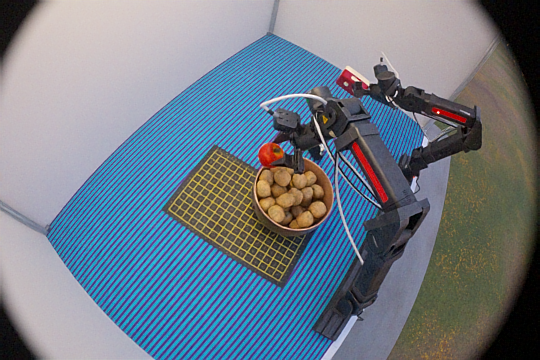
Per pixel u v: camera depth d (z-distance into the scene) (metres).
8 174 0.438
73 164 0.688
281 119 0.540
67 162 0.657
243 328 0.662
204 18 0.801
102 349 0.405
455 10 0.581
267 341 0.651
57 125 0.545
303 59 1.201
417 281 1.507
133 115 0.837
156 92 0.871
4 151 0.396
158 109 0.948
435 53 0.797
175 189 0.823
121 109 0.763
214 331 0.647
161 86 0.874
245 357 0.621
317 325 0.659
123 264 0.692
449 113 0.586
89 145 0.716
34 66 0.369
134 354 0.511
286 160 0.588
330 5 0.950
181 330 0.634
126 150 0.861
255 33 1.171
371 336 1.318
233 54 1.147
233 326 0.661
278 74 1.121
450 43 0.709
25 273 0.365
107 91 0.656
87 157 0.737
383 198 0.404
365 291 0.514
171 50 0.786
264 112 1.006
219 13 0.845
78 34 0.432
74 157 0.677
